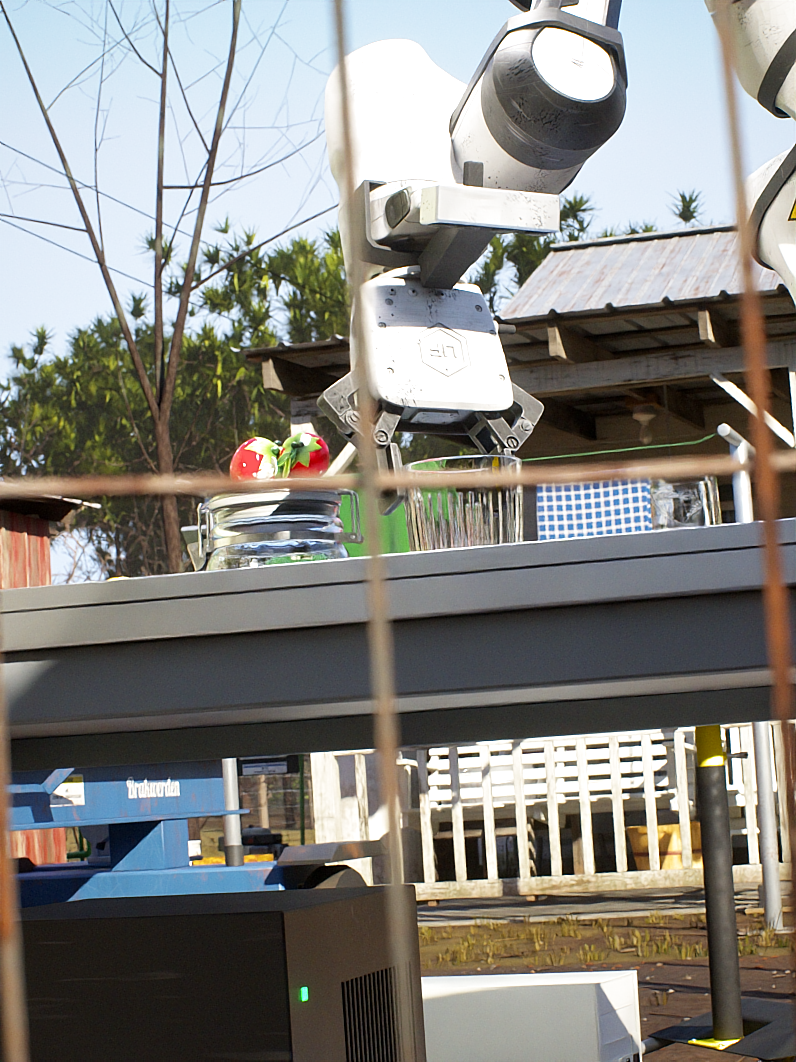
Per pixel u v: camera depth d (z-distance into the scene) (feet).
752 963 22.028
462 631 3.836
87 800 17.314
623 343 33.946
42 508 37.198
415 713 8.665
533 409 5.297
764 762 26.092
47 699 4.033
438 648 3.845
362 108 5.341
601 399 40.524
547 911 32.786
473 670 3.825
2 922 0.988
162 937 4.850
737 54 6.516
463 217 4.905
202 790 19.538
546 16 5.265
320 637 3.903
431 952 26.526
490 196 4.929
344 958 5.138
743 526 3.684
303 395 32.840
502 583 3.790
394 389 5.078
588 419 42.259
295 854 17.396
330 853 17.307
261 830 41.546
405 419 5.216
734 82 1.001
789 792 0.976
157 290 91.943
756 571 3.676
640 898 34.516
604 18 5.369
